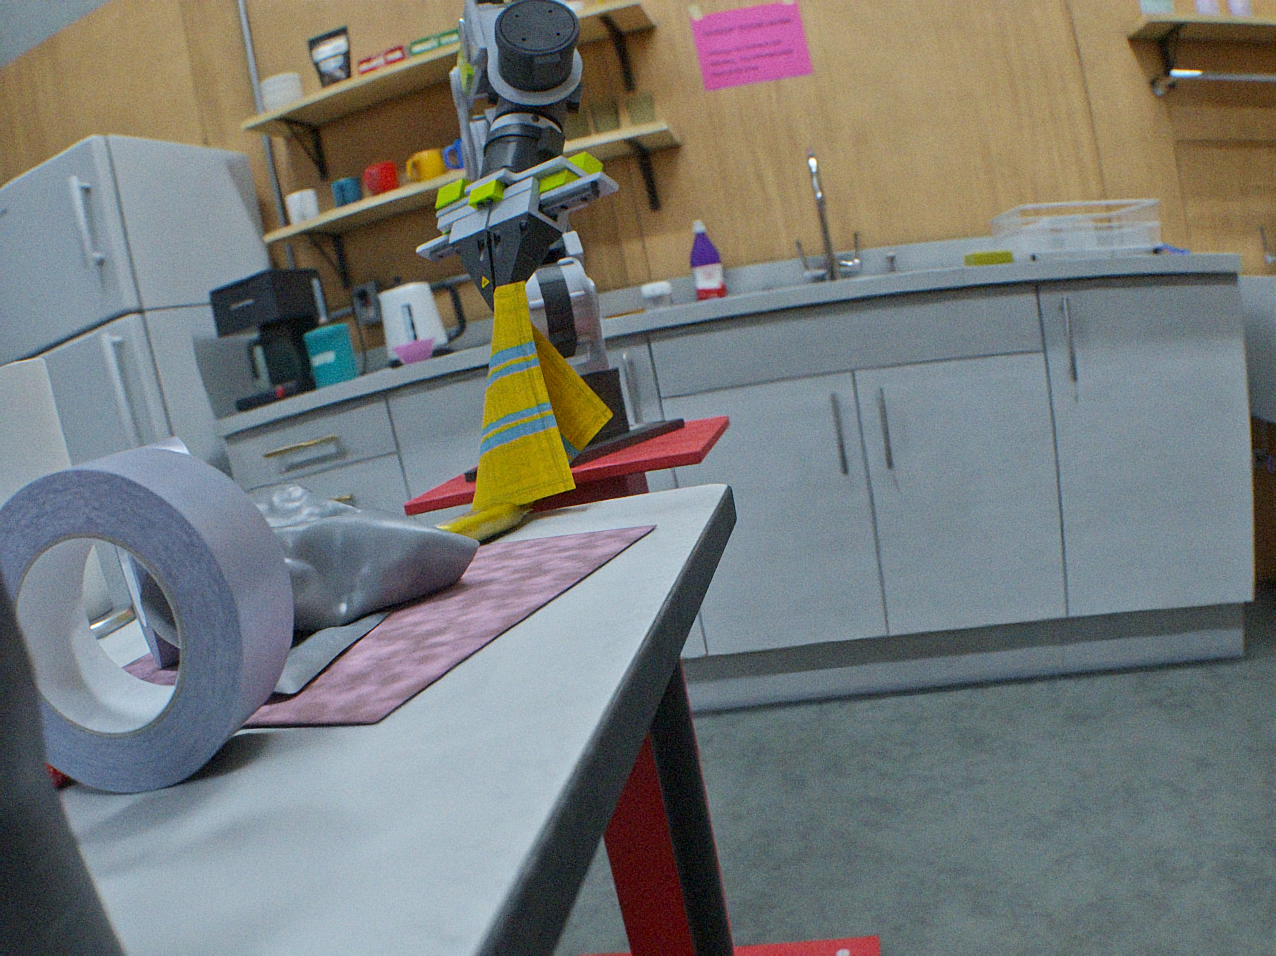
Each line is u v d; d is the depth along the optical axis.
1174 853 1.417
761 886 1.596
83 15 2.244
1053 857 1.489
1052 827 1.569
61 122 2.406
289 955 0.231
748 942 1.462
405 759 0.335
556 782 0.294
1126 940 1.263
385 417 2.093
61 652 0.363
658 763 0.760
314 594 0.507
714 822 1.824
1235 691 1.871
